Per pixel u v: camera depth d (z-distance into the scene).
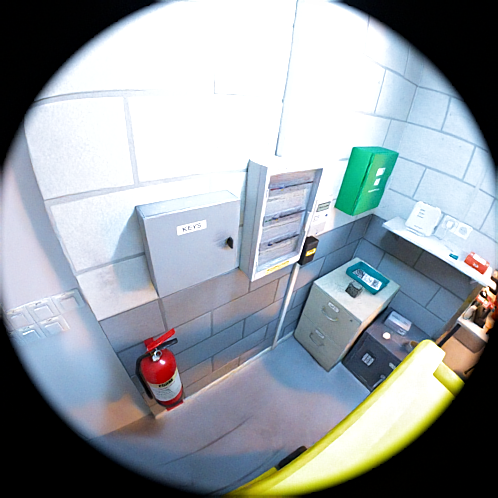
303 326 1.823
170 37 0.444
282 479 0.319
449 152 1.154
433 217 1.226
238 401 1.526
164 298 0.861
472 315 1.373
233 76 0.577
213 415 1.432
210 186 0.725
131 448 1.185
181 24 0.438
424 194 1.342
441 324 1.432
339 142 0.996
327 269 1.710
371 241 1.748
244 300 1.222
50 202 0.478
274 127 0.747
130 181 0.570
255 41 0.553
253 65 0.589
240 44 0.537
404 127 1.304
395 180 1.470
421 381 0.479
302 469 0.333
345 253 1.764
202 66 0.520
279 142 0.776
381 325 1.580
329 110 0.853
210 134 0.633
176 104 0.537
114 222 0.600
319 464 0.339
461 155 1.103
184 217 0.624
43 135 0.402
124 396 1.123
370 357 1.542
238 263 1.019
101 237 0.598
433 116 1.159
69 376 0.825
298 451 1.142
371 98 0.966
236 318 1.273
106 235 0.604
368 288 1.545
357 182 1.108
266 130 0.736
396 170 1.445
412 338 1.494
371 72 0.874
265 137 0.749
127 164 0.544
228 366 1.578
